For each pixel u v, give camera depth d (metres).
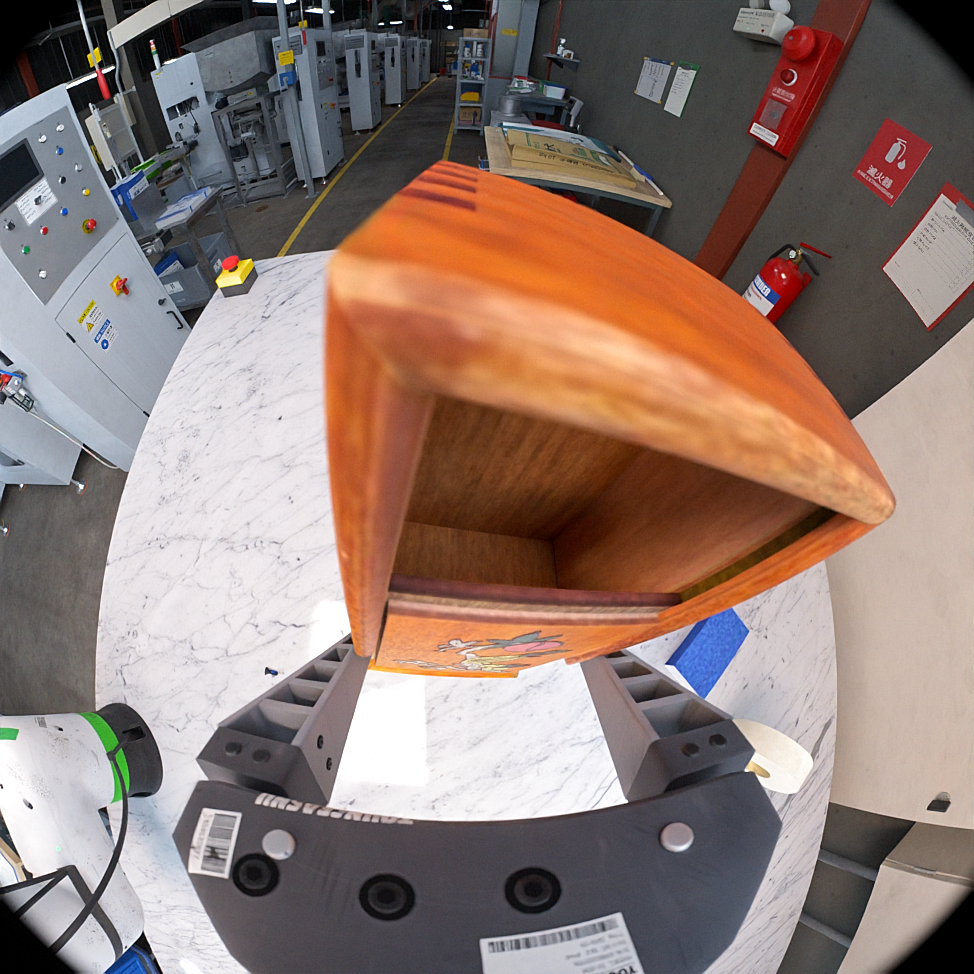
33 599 0.909
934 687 0.202
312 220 2.212
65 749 0.140
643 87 1.181
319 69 1.515
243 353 0.547
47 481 1.023
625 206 1.823
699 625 0.413
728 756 0.054
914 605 0.290
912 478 0.321
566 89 2.331
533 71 3.413
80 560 1.073
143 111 1.748
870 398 0.575
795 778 0.213
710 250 1.129
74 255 0.509
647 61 1.022
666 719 0.079
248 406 0.504
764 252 0.865
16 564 0.942
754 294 0.821
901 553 0.336
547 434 0.096
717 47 0.549
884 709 0.290
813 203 0.578
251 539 0.425
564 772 0.344
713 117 0.821
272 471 0.465
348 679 0.100
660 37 0.807
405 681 0.378
